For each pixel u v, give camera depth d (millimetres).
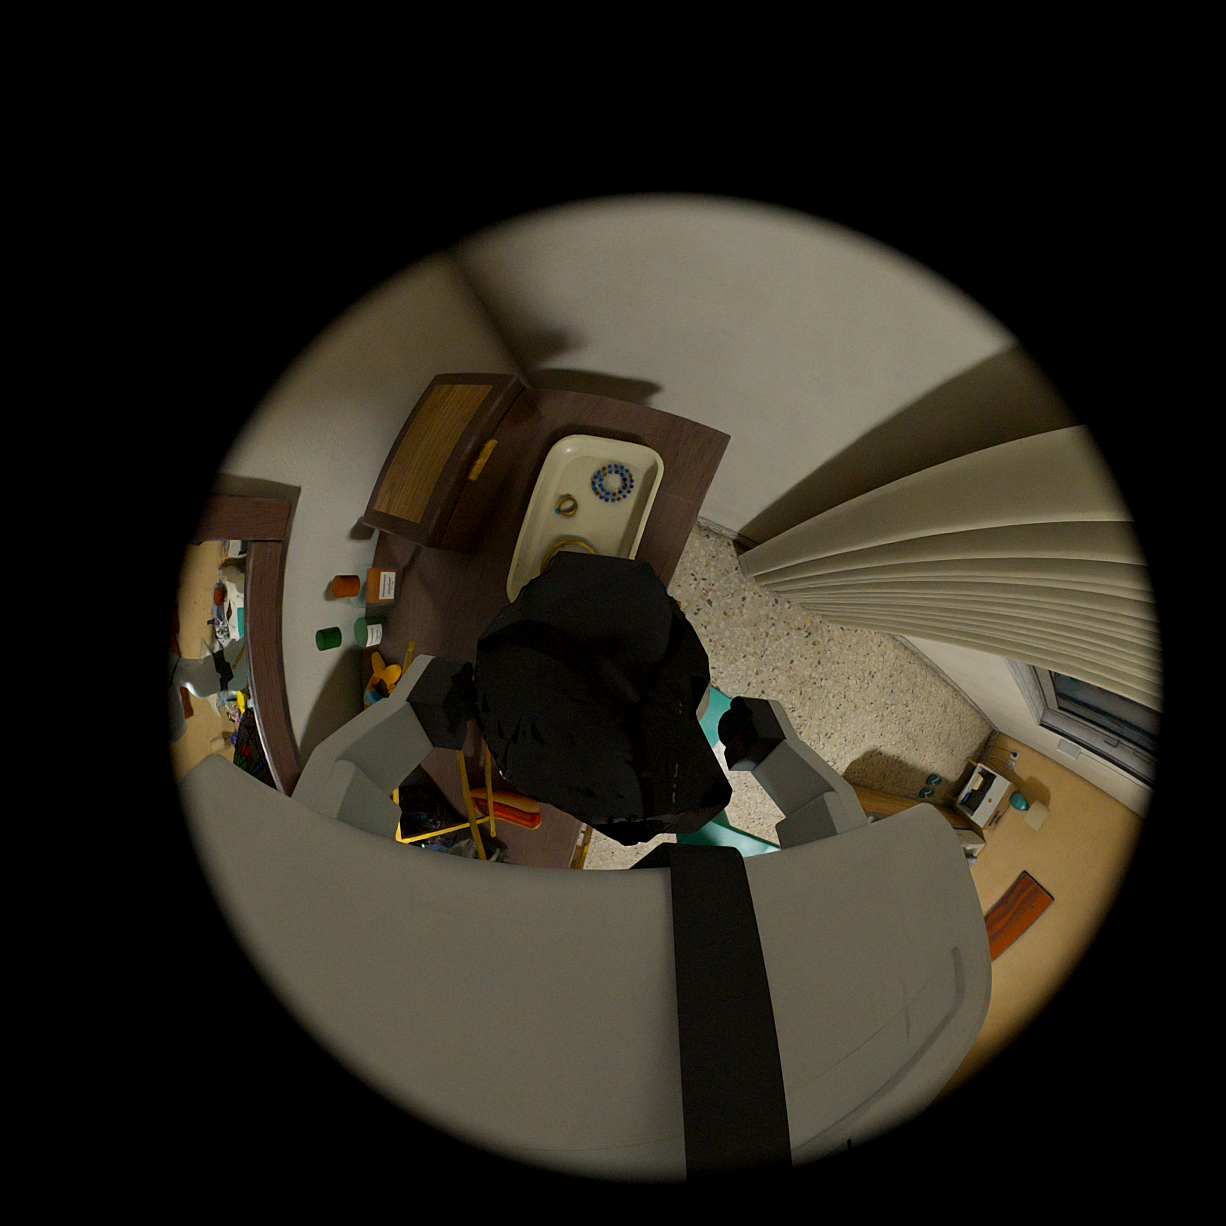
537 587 68
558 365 280
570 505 250
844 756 1383
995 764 1357
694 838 369
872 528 348
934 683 1283
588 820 59
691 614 1132
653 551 276
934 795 1598
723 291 101
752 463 490
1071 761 514
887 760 1423
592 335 204
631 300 132
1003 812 1097
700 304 129
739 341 180
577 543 256
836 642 1188
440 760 341
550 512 251
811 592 841
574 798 59
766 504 656
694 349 216
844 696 1272
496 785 354
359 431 115
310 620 175
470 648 296
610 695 67
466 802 221
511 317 141
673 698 71
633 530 259
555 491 244
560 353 247
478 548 262
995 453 87
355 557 219
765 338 161
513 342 203
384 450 171
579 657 67
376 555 245
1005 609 239
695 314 148
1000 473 96
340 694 261
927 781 1513
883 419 203
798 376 207
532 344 216
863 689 1267
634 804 61
